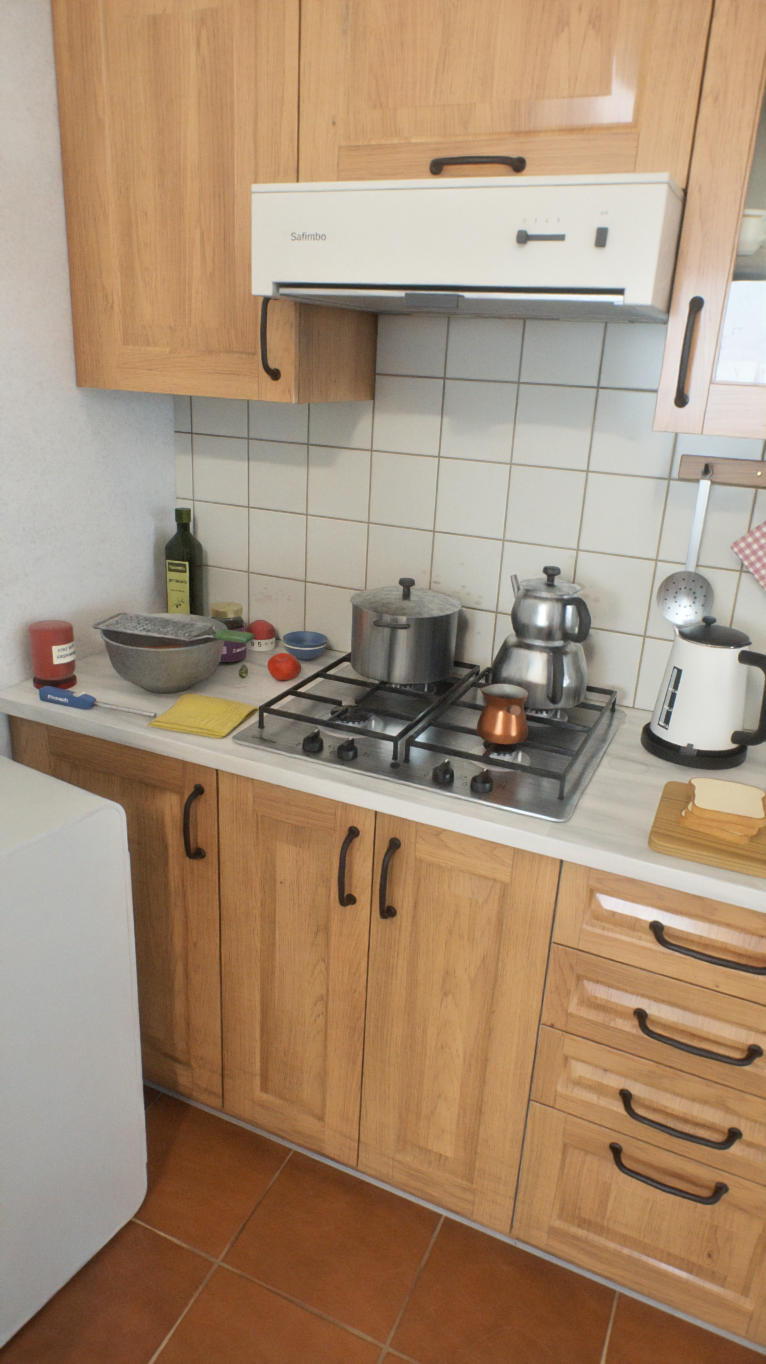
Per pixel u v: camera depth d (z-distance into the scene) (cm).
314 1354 145.6
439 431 177.5
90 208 158.4
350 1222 168.1
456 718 166.2
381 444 183.4
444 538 183.8
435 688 180.4
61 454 173.6
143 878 168.3
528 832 128.8
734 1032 127.4
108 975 144.9
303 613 203.5
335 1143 167.9
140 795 162.5
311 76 135.9
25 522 168.5
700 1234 139.8
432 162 128.9
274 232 131.1
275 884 155.0
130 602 200.8
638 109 119.9
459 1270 160.3
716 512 160.7
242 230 148.2
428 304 123.9
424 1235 166.3
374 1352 146.4
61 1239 149.7
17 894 125.0
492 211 117.8
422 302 124.2
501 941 139.0
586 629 153.6
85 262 162.1
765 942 121.6
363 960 151.6
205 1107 190.6
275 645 204.6
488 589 183.2
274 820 151.6
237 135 143.6
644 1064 134.6
